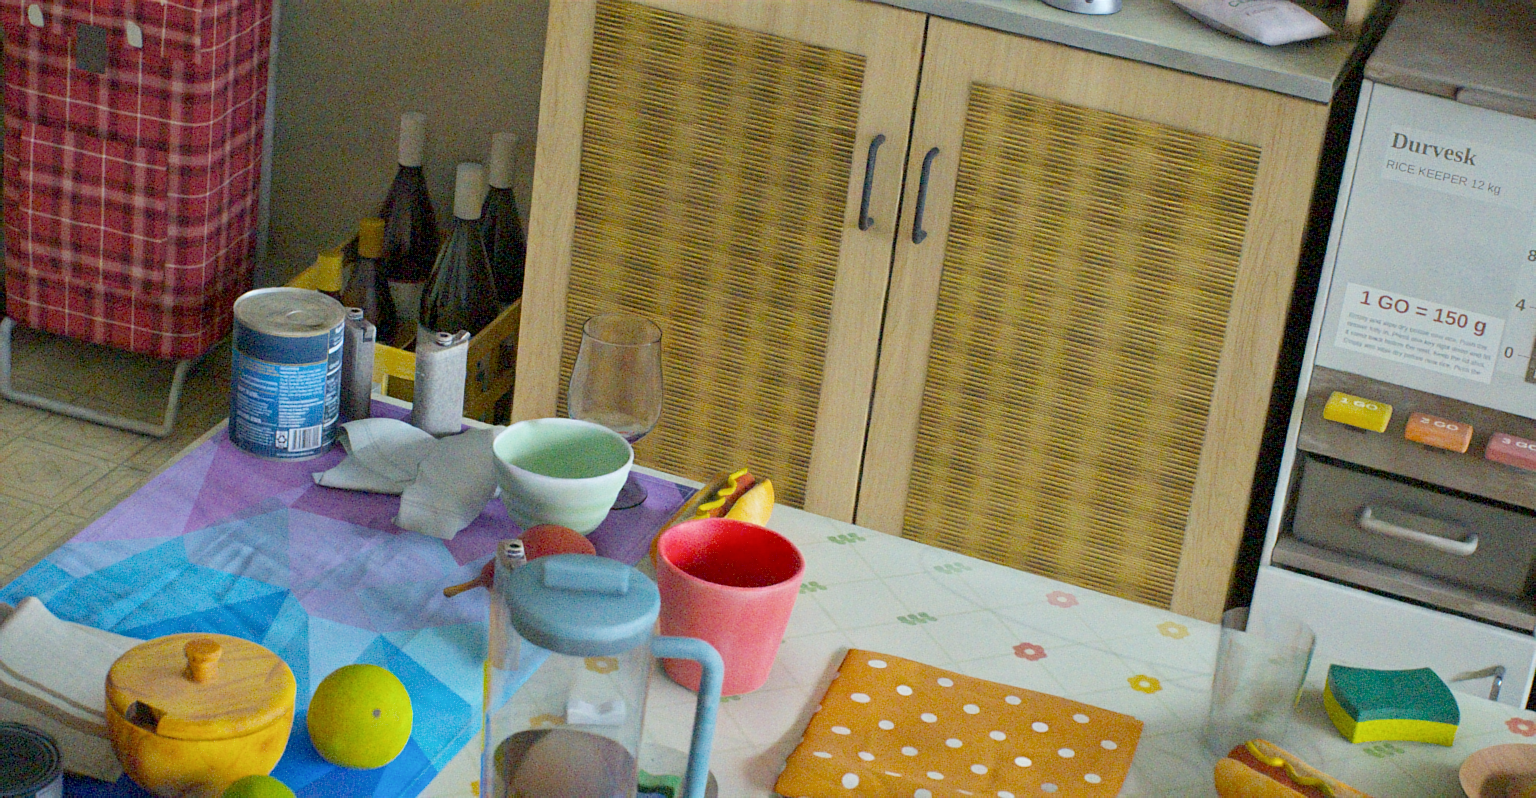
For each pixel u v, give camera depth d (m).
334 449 2.382
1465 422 3.192
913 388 3.415
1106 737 2.102
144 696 1.854
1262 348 3.249
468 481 2.291
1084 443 3.362
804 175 3.363
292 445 2.346
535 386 3.593
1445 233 3.121
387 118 4.023
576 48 3.410
